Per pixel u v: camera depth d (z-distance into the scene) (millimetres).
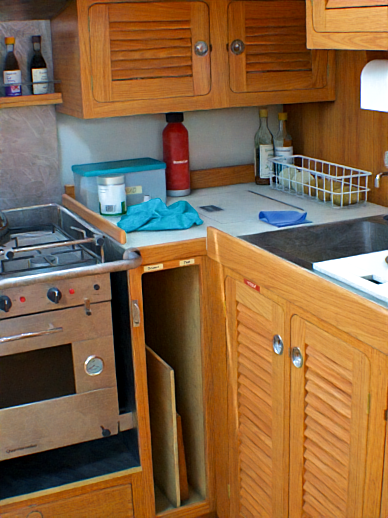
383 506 1398
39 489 1931
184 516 2138
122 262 1799
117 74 2072
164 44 2105
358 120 2289
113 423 2025
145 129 2475
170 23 2101
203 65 2163
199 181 2563
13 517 1910
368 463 1426
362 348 1396
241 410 1920
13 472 2011
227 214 2197
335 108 2387
